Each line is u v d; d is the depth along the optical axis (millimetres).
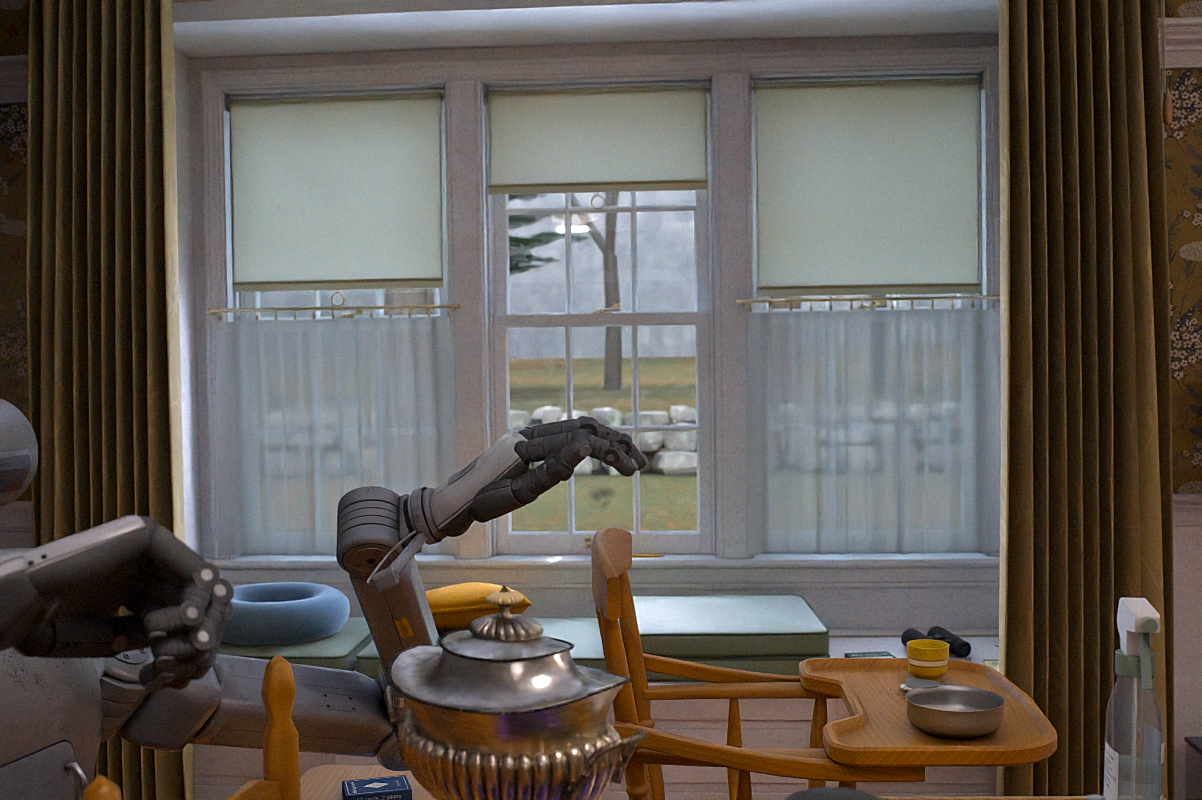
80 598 871
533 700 998
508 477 1365
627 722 1585
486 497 1367
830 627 3637
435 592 3281
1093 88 2858
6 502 1265
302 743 1627
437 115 3668
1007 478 2792
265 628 3188
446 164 3656
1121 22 2780
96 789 795
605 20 3350
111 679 1388
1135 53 2780
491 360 3723
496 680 1015
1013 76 2848
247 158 3712
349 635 3358
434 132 3670
